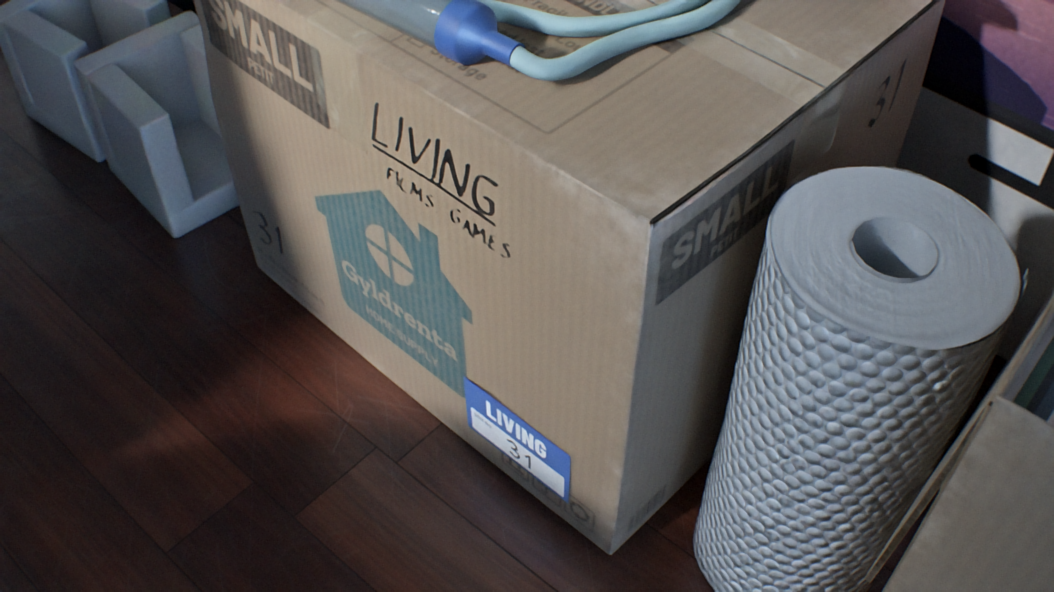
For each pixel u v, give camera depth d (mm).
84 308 870
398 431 788
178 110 983
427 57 576
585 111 543
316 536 724
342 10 610
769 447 562
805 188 537
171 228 920
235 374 824
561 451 672
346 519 735
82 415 792
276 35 639
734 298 617
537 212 542
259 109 715
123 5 980
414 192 622
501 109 543
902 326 472
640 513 712
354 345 835
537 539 726
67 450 769
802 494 564
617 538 703
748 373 558
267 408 801
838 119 597
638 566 712
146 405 800
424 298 692
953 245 508
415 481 758
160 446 774
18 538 714
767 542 614
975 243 510
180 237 931
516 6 592
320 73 624
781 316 501
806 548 600
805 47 590
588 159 517
